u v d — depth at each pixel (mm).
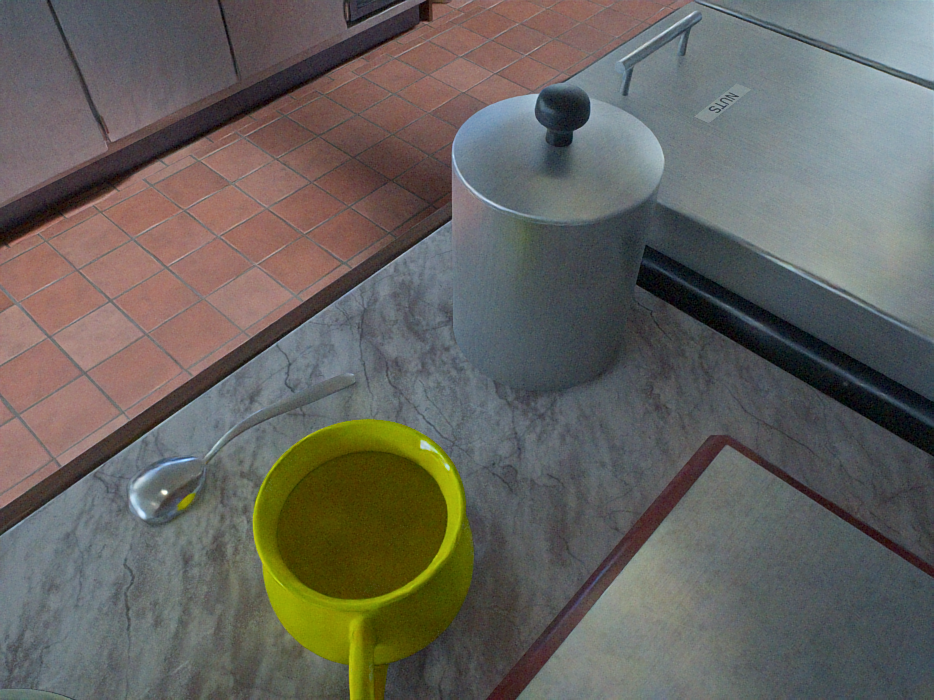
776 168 581
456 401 514
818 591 382
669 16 737
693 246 560
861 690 352
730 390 521
